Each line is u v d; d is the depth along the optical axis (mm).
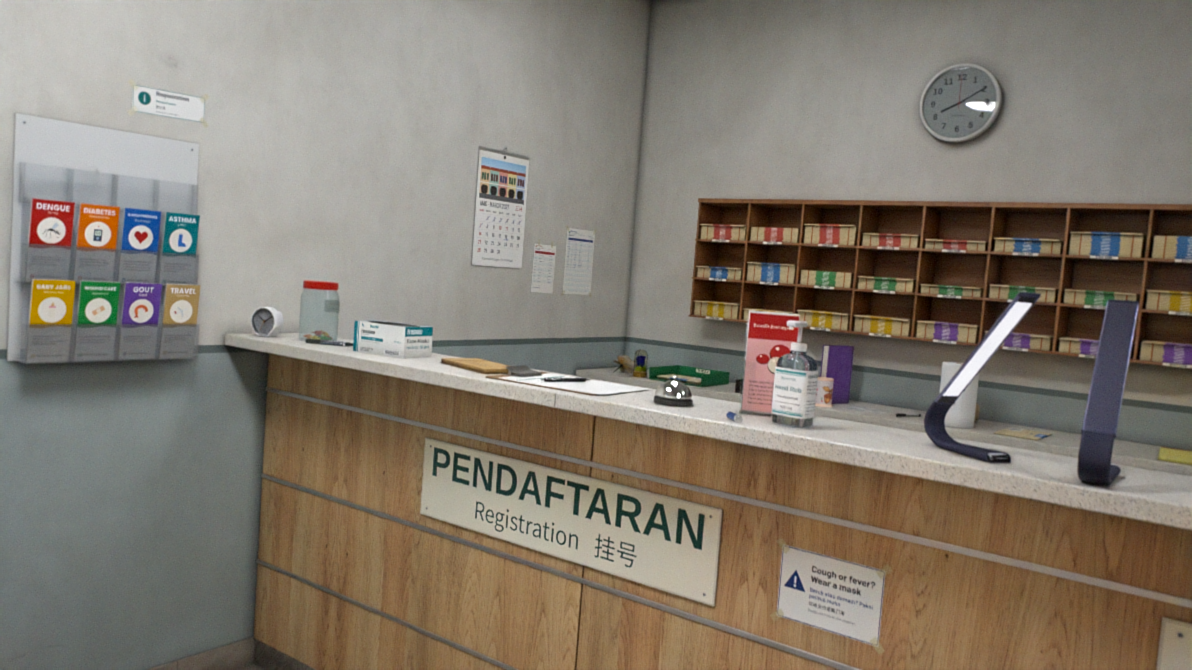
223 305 2755
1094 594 1507
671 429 1815
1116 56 3244
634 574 2048
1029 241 3227
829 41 3878
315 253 3001
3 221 2259
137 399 2572
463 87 3464
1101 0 3271
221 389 2777
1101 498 1364
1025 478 1427
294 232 2929
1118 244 3063
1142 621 1467
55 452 2410
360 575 2626
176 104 2577
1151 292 3008
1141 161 3201
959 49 3562
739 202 3899
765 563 1862
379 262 3220
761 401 1875
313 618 2758
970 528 1623
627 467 2065
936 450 1609
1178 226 3124
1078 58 3316
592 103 4114
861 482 1740
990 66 3495
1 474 2312
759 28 4073
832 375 3626
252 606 2942
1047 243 3194
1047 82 3377
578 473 2149
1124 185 3232
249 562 2917
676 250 4339
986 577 1607
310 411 2761
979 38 3518
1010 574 1584
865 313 3725
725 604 1917
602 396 1985
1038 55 3395
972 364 1587
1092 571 1508
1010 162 3454
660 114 4388
